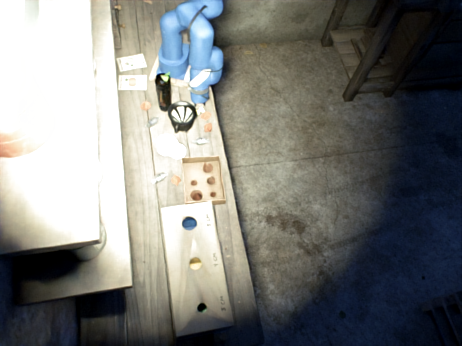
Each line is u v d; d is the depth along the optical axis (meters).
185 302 1.139
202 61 1.359
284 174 2.464
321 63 2.933
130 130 1.549
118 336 1.204
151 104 1.616
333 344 2.026
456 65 2.645
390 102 2.819
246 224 2.286
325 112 2.722
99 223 0.547
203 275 1.179
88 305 1.237
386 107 2.794
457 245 2.350
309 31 2.955
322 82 2.847
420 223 2.394
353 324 2.082
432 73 2.675
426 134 2.716
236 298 1.289
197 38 1.262
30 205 0.542
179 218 1.256
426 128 2.740
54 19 0.705
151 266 1.311
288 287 2.140
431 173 2.570
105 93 1.032
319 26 2.928
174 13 1.447
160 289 1.280
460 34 2.326
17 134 0.532
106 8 1.176
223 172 1.500
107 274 0.820
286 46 2.980
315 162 2.526
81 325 1.209
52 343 0.981
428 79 2.748
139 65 1.697
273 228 2.290
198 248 1.216
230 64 2.844
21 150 0.562
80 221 0.538
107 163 0.938
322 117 2.699
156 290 1.277
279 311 2.077
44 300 0.786
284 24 2.843
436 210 2.446
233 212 1.428
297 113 2.695
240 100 2.701
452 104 2.866
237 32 2.826
